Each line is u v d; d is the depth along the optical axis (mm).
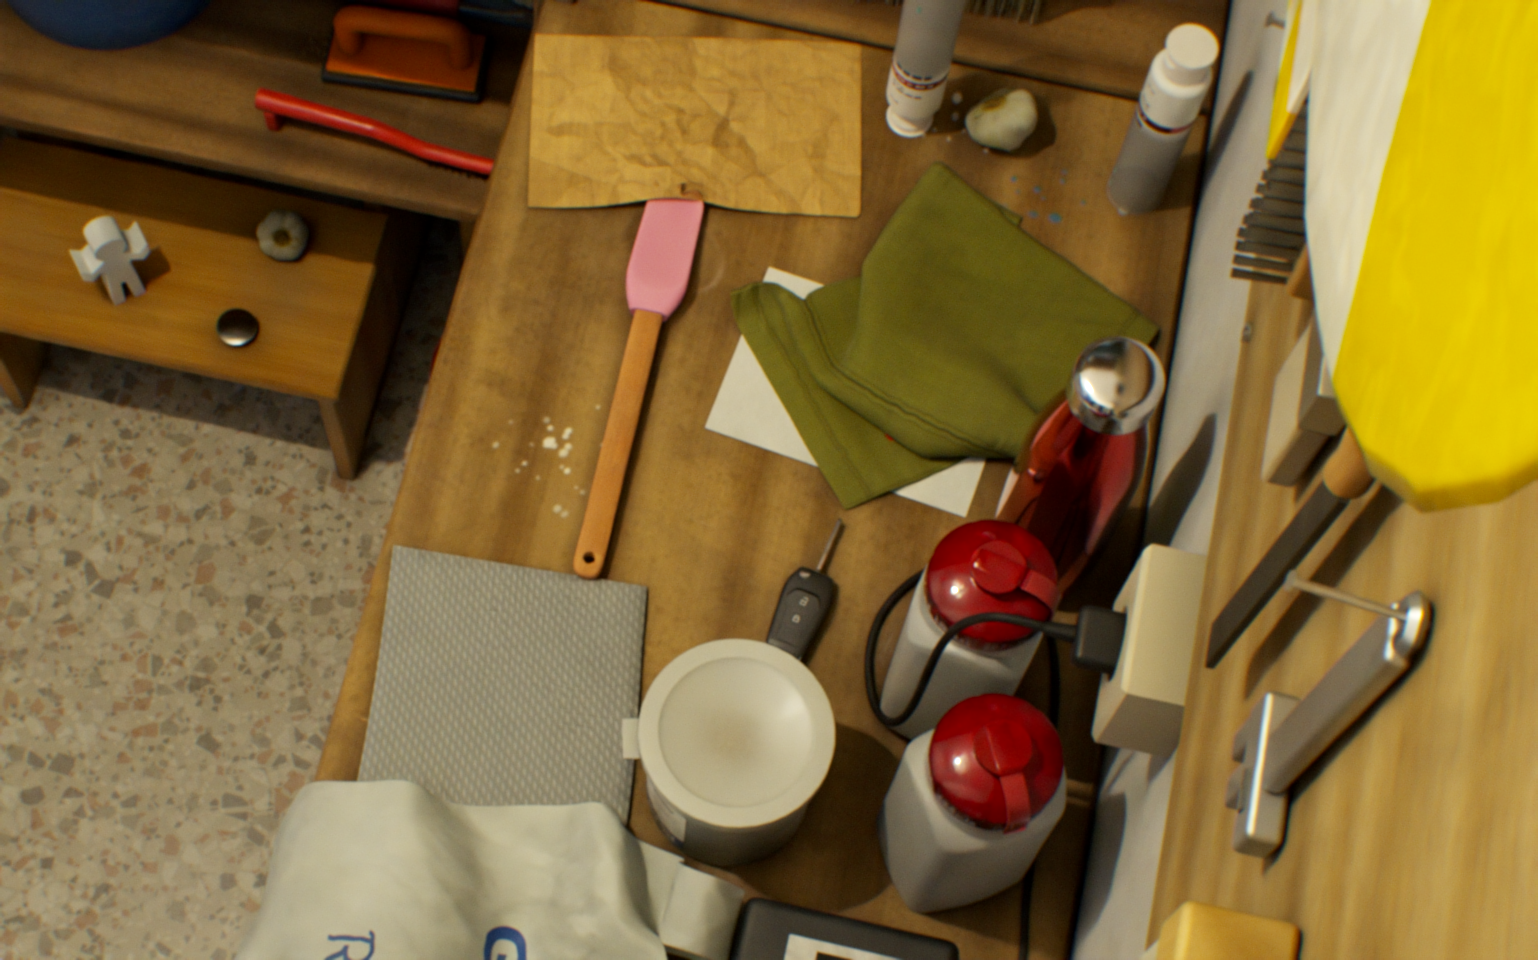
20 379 2436
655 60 1627
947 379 1509
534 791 1442
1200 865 989
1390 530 784
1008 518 1410
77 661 2382
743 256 1576
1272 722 851
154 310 2252
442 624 1479
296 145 2018
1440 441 392
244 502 2444
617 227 1583
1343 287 501
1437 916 634
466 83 2020
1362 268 482
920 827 1302
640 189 1582
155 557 2422
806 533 1507
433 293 2530
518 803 1439
